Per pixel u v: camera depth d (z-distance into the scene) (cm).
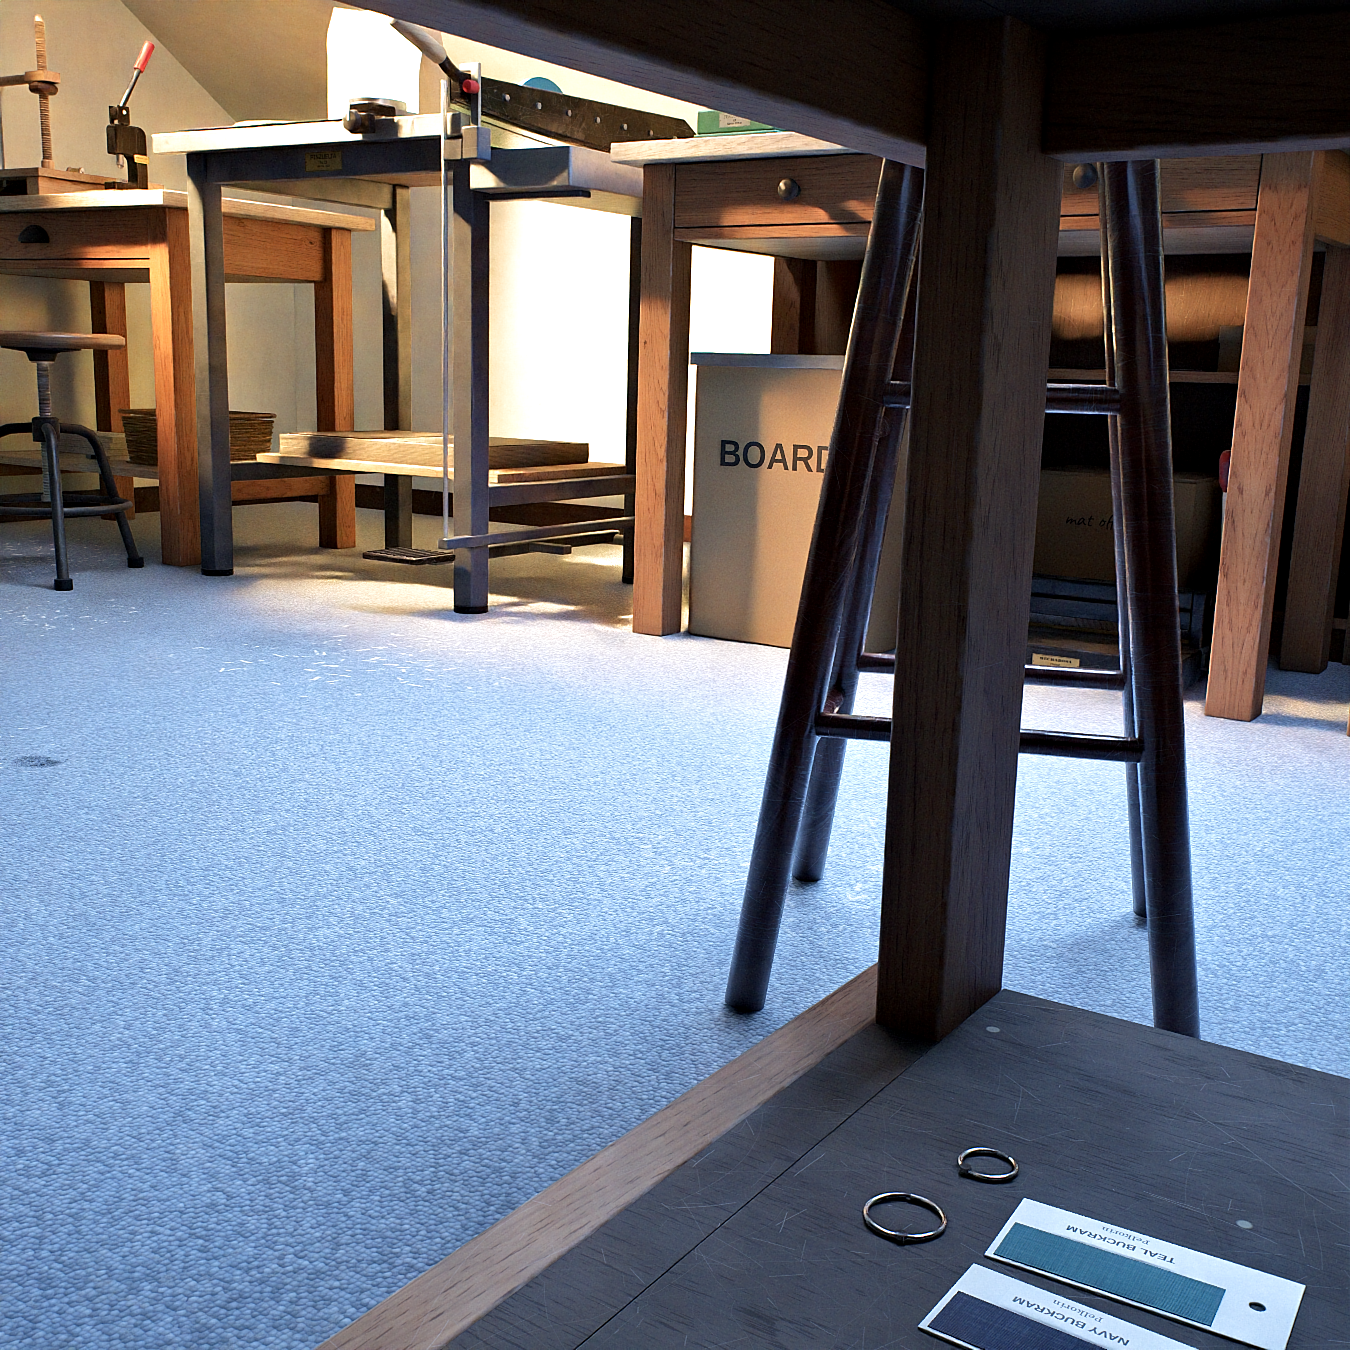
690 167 258.4
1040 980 125.1
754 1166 67.3
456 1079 105.0
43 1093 101.7
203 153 316.0
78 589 309.2
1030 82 73.7
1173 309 301.2
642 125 309.2
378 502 484.0
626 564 340.8
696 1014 116.5
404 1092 103.0
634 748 195.7
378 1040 110.6
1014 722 83.6
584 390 435.3
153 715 205.9
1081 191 223.4
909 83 71.6
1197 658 241.8
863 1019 82.7
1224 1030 116.8
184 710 209.2
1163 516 107.9
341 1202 89.6
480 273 283.1
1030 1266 60.4
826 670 114.5
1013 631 81.6
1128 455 108.5
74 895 138.1
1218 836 165.8
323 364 377.3
